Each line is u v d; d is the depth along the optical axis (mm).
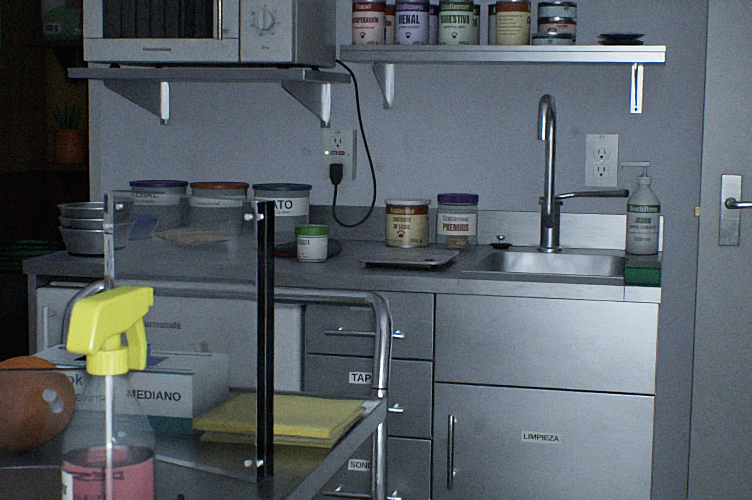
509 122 2890
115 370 962
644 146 2829
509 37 2692
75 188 4987
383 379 1557
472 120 2908
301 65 2740
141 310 991
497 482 2384
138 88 2904
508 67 2877
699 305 2715
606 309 2304
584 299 2295
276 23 2594
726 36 2643
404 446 2417
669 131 2814
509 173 2902
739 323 2701
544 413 2350
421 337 2386
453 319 2369
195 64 2763
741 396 2717
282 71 2589
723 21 2641
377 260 2465
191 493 1231
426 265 2457
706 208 2689
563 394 2338
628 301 2278
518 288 2319
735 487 2741
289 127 3005
